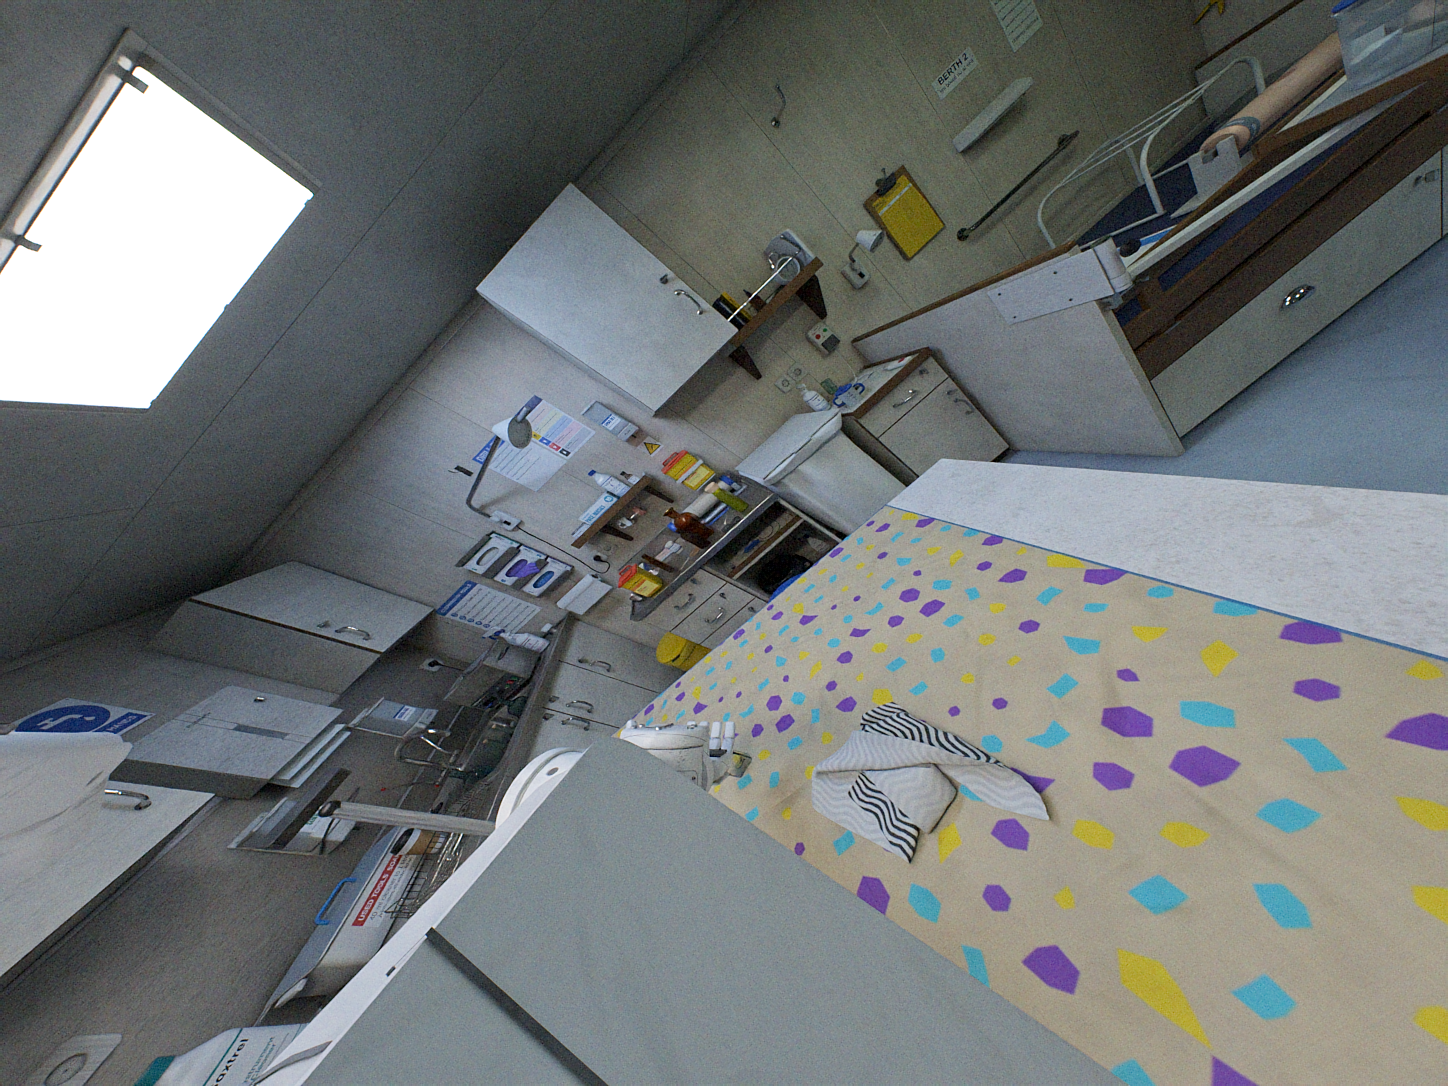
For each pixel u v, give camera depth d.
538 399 1.520
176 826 0.789
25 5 0.391
